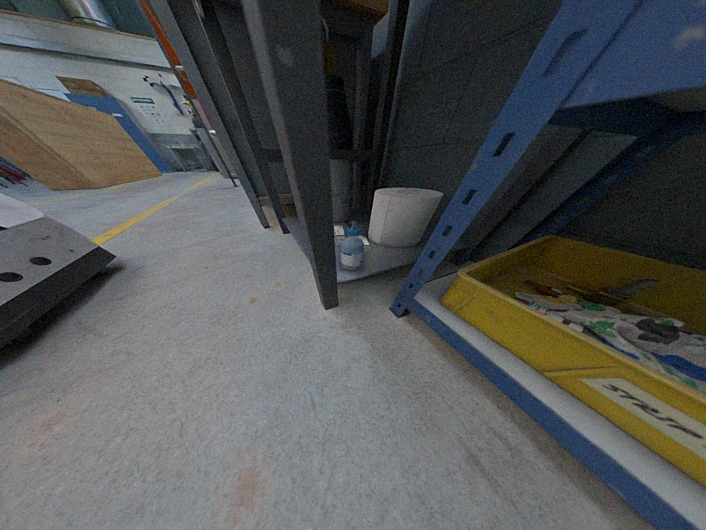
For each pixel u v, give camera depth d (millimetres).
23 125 1649
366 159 721
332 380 286
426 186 655
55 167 1928
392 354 324
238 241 769
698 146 244
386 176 826
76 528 172
